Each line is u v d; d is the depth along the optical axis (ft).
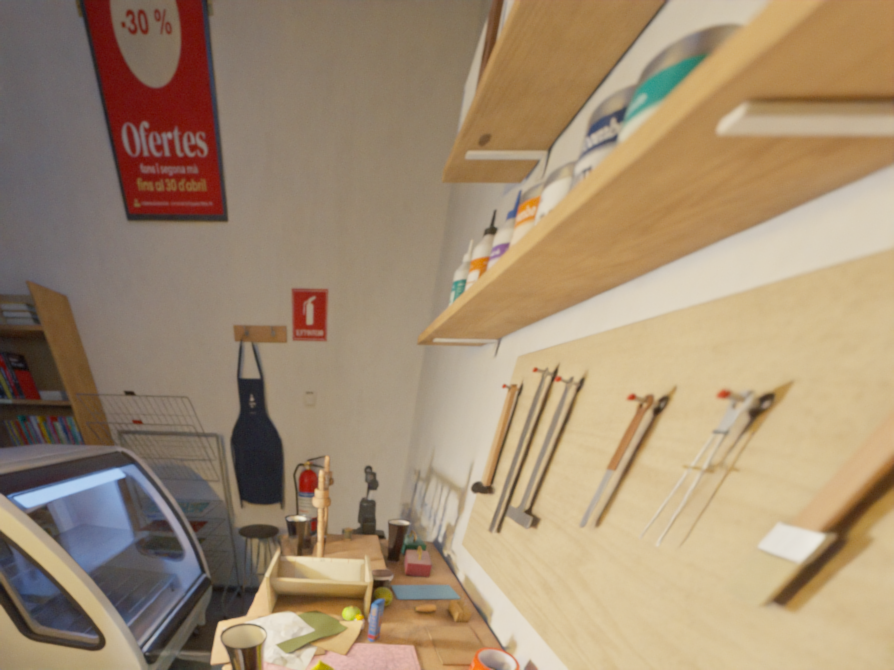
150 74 4.724
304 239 5.624
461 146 2.520
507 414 2.705
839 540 0.922
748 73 0.666
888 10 0.558
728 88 0.698
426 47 4.502
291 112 4.872
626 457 1.626
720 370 1.238
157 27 4.502
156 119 4.952
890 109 0.719
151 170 5.245
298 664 2.537
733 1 1.343
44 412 7.362
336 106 4.820
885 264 0.868
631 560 1.567
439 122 4.853
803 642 0.981
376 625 2.720
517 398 2.683
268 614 3.164
